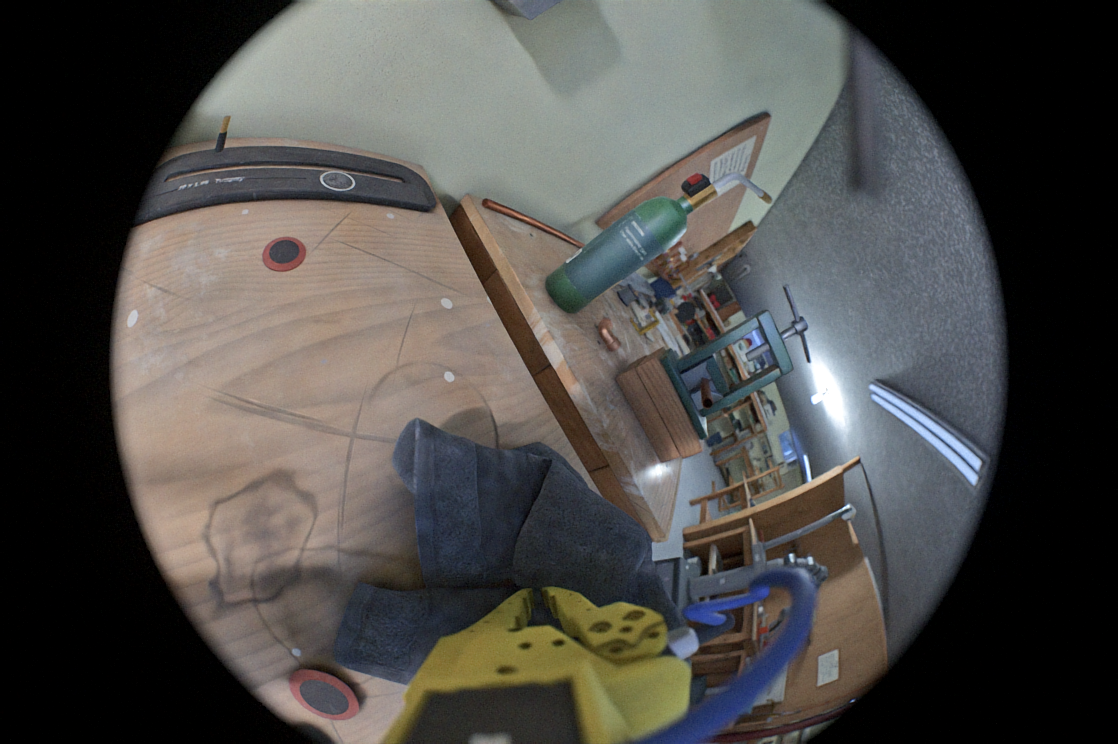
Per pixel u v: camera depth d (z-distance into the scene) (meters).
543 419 0.204
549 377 0.337
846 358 1.209
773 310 2.695
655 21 0.105
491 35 0.107
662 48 0.157
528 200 0.441
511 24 0.098
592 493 0.138
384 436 0.106
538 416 0.202
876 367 0.798
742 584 1.035
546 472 0.154
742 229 1.470
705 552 2.167
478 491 0.111
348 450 0.088
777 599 1.098
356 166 0.147
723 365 5.214
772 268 2.017
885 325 0.606
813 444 2.874
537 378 0.347
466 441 0.119
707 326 5.239
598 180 0.472
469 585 0.090
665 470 0.398
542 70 0.178
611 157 0.409
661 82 0.231
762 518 1.804
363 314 0.123
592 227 0.672
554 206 0.500
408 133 0.188
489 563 0.099
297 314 0.088
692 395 0.384
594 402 0.322
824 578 0.673
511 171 0.347
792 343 2.496
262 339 0.068
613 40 0.143
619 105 0.275
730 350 4.571
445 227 0.223
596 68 0.192
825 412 2.024
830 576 0.839
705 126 0.367
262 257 0.071
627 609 0.050
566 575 0.103
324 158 0.116
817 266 1.144
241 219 0.055
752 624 0.824
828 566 0.947
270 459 0.056
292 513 0.054
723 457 5.055
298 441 0.070
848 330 1.056
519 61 0.155
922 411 0.331
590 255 0.328
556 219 0.553
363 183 0.144
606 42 0.146
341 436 0.088
